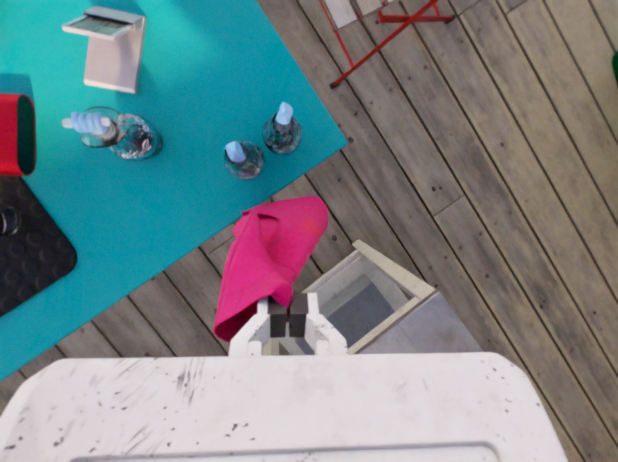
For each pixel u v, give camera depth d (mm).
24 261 540
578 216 1424
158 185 551
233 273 230
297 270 264
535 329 1458
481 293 1420
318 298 1204
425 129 1348
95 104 531
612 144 1406
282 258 292
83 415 134
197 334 1329
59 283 552
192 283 1309
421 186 1352
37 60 518
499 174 1390
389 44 1287
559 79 1359
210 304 1323
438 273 1394
